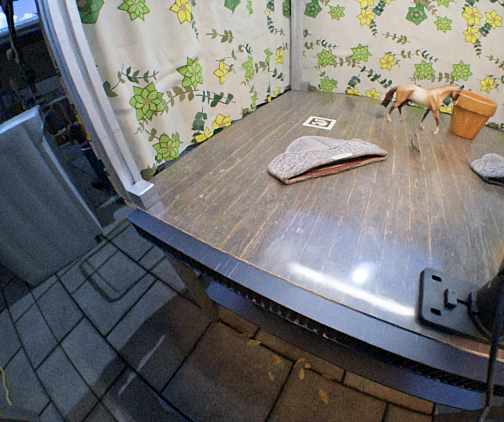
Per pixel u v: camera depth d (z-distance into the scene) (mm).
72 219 1093
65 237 1097
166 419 610
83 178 1970
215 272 279
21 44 2408
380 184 376
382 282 236
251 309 719
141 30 317
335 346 600
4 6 1331
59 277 1094
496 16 361
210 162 474
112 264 1160
